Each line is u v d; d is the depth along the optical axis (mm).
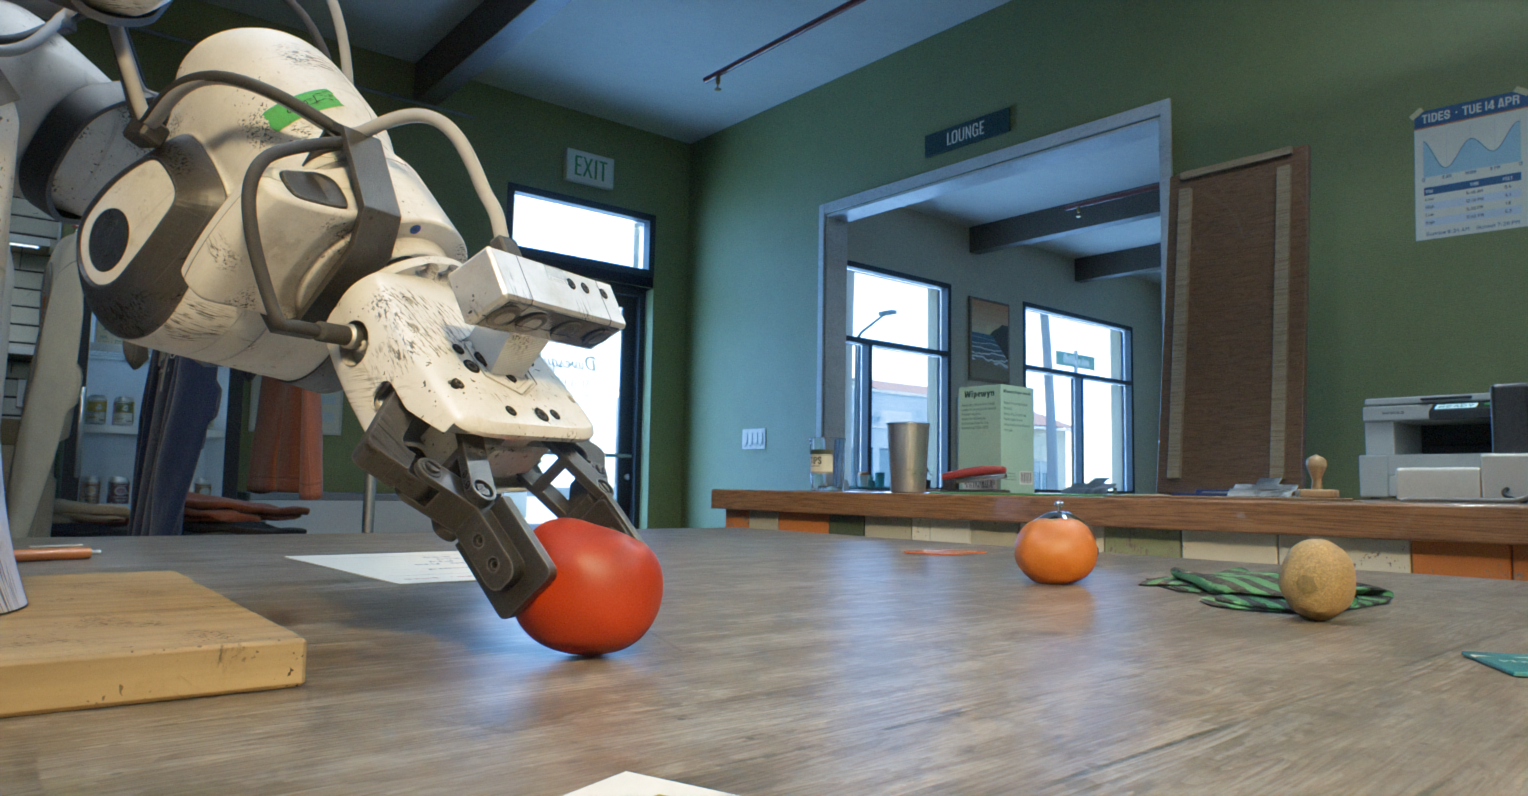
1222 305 3057
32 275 3914
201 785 223
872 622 525
